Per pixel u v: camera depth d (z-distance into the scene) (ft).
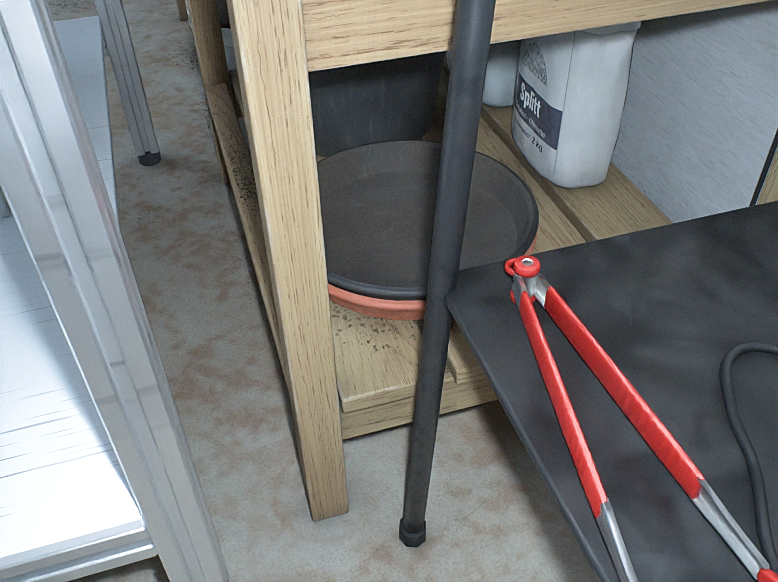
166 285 3.165
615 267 1.634
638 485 1.223
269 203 1.524
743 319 1.506
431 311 1.626
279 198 1.523
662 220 2.547
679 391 1.370
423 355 1.728
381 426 2.152
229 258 3.292
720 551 1.134
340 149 2.845
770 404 1.343
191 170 3.833
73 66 3.043
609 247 1.687
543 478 1.250
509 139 2.988
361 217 2.496
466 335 1.497
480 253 2.341
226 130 3.063
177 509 1.551
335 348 2.128
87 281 1.135
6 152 0.947
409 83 2.707
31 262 2.101
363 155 2.638
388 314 2.180
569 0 1.468
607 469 1.248
